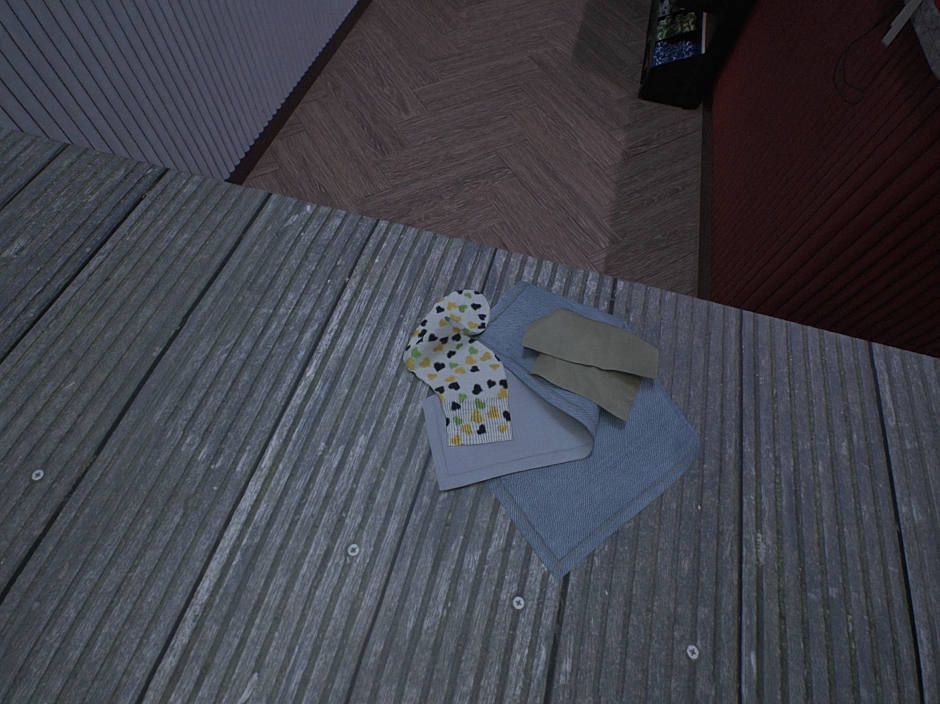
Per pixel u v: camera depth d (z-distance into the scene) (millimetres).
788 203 1210
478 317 506
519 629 374
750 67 1708
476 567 394
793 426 470
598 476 434
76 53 1073
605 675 363
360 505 412
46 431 427
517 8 2516
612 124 2097
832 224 1036
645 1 2625
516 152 1974
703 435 460
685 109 2175
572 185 1899
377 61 2224
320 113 2025
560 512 417
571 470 435
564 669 363
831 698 363
